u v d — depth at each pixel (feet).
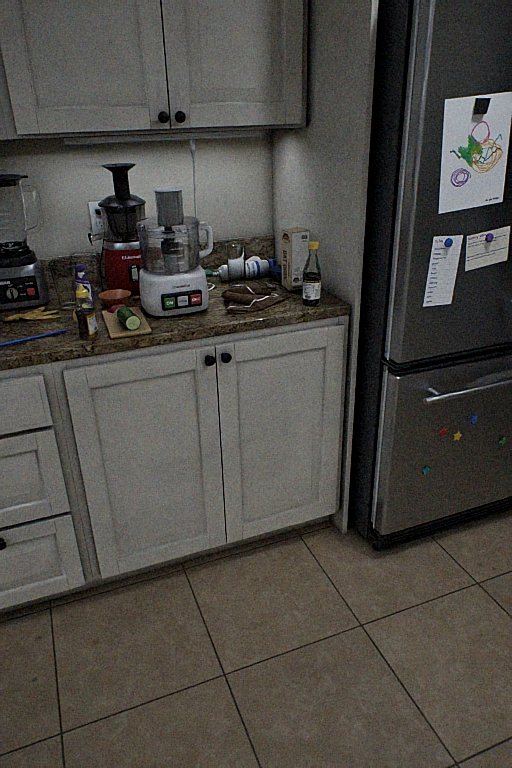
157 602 6.283
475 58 4.626
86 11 4.951
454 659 5.561
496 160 5.089
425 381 5.848
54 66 5.026
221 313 5.787
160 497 5.964
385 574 6.579
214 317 5.683
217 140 6.826
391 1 4.740
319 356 6.005
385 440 6.098
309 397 6.154
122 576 6.587
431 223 5.106
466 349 5.884
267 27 5.532
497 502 7.120
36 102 5.094
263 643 5.775
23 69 4.949
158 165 6.695
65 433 5.353
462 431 6.356
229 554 6.928
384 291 5.608
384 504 6.387
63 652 5.732
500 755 4.740
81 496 5.686
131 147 6.511
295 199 6.740
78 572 5.960
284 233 6.159
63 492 5.520
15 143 6.080
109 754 4.818
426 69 4.519
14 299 5.941
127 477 5.720
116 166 5.825
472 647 5.678
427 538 7.103
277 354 5.787
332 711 5.114
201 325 5.485
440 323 5.611
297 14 5.580
